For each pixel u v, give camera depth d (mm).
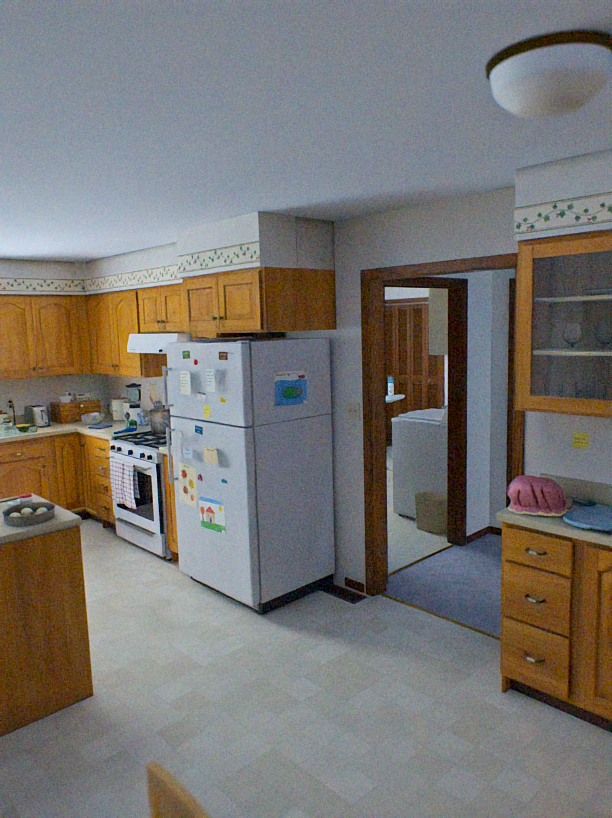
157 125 1986
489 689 3019
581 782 2400
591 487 2938
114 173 2582
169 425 5192
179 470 4201
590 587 2577
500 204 3130
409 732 2722
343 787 2411
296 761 2562
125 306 5414
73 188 2833
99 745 2697
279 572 3896
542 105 1538
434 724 2770
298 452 3929
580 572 2622
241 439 3651
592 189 2484
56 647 2915
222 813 2300
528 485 2768
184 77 1611
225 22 1325
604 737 2652
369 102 1835
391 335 8659
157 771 1206
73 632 2967
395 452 5677
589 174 2486
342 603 3990
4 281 5449
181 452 4157
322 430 4063
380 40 1432
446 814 2265
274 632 3641
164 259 4850
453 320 4732
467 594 4067
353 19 1329
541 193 2636
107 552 5027
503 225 3132
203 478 3997
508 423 4966
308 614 3853
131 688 3117
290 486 3904
